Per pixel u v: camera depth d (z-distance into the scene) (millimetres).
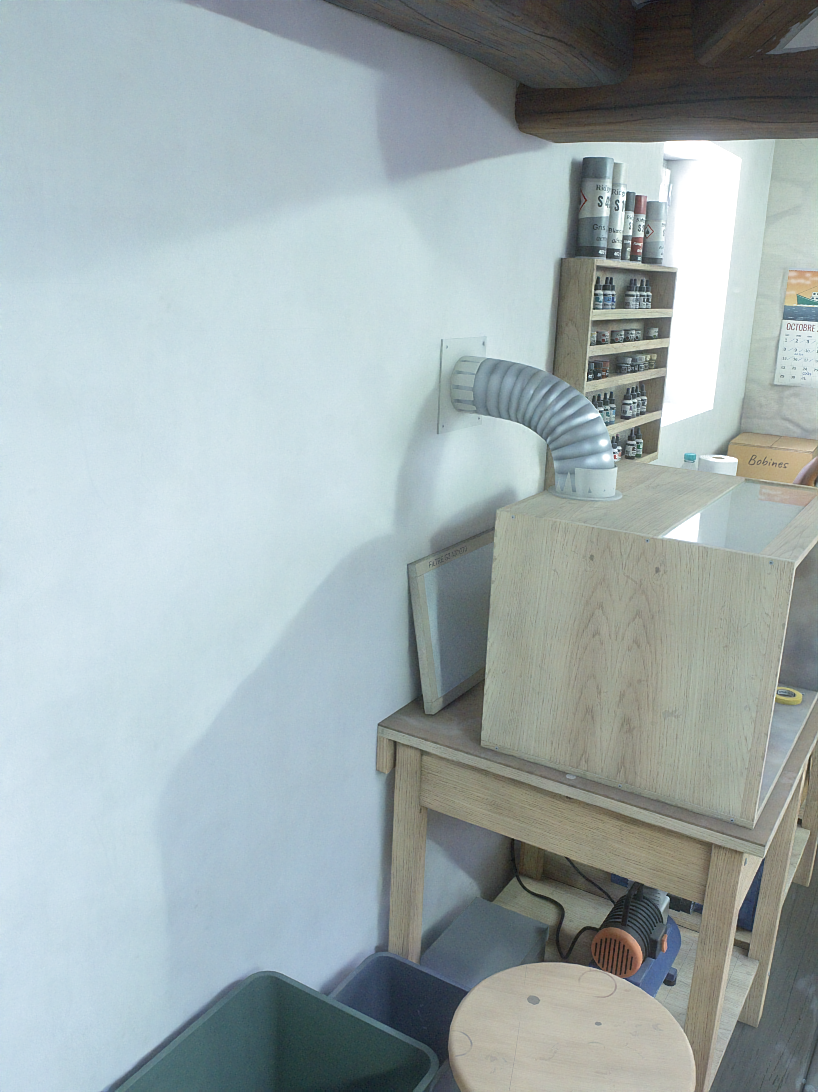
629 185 2223
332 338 1346
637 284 2368
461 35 1308
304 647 1420
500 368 1613
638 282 2372
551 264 1928
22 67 867
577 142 1822
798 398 3512
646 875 1463
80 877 1109
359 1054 1329
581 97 1619
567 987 1294
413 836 1677
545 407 1565
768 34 1398
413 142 1432
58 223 931
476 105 1570
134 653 1123
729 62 1483
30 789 1024
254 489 1259
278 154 1184
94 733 1090
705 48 1462
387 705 1665
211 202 1101
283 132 1184
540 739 1513
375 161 1359
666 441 2835
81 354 983
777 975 2218
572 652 1451
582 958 2009
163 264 1056
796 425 3537
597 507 1512
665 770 1411
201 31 1041
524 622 1484
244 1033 1382
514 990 1285
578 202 1990
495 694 1540
